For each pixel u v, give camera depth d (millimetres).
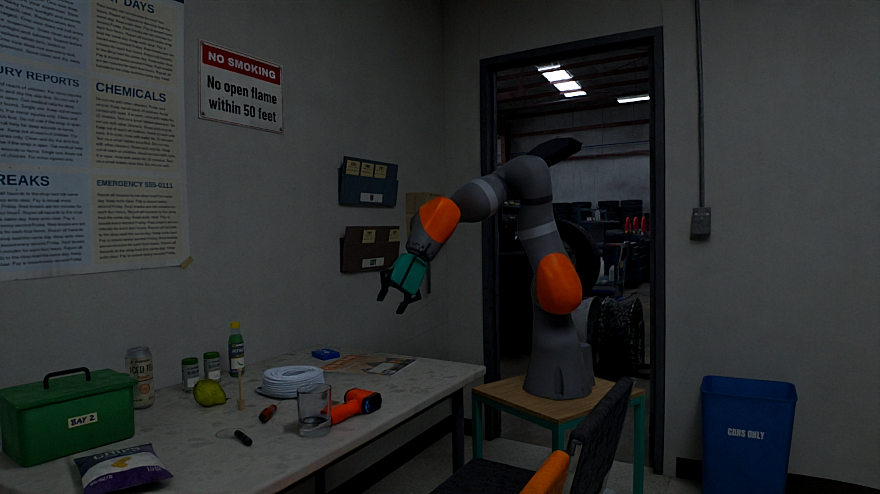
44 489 925
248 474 1010
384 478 2560
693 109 2385
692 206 2408
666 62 2432
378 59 2504
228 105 1788
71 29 1341
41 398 1030
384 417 1305
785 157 2205
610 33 2553
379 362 1819
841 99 2080
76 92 1362
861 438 2097
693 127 2389
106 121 1438
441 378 1628
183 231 1653
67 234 1354
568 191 28332
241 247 1844
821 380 2167
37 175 1285
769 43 2206
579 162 27964
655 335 2508
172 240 1622
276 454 1102
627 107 26609
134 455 984
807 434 2200
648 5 2456
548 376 1805
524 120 29406
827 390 2156
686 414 2461
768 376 2277
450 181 3043
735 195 2316
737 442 2088
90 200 1406
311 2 2122
